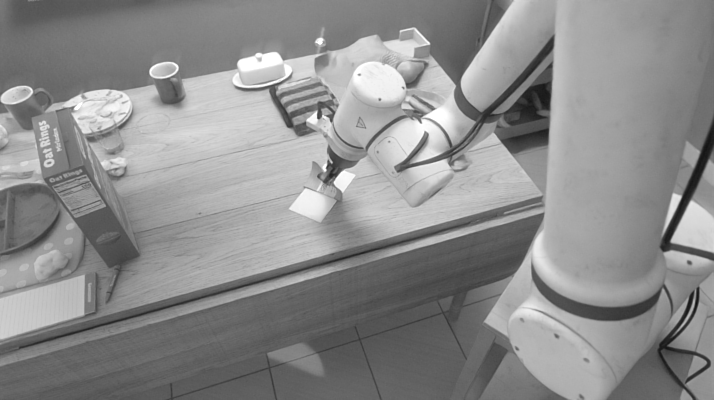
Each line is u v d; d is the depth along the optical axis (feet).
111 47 5.676
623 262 1.712
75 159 2.731
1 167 4.003
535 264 2.005
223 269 3.306
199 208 3.685
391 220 3.585
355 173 3.923
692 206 2.329
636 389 2.644
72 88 5.889
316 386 5.174
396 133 2.610
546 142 7.794
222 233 3.519
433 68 4.942
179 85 4.366
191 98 4.640
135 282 3.243
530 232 3.926
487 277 4.308
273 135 4.255
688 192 1.795
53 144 2.808
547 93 7.688
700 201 6.900
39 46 5.406
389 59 4.864
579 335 1.923
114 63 5.830
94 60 5.724
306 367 5.317
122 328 3.120
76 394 3.506
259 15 5.974
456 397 3.929
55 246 3.443
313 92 4.420
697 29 1.230
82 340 3.066
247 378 5.240
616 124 1.405
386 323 5.668
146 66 5.989
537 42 2.068
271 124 4.359
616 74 1.323
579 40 1.350
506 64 2.236
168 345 3.411
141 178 3.911
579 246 1.744
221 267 3.318
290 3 5.989
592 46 1.324
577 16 1.323
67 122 2.958
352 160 3.062
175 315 3.181
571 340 1.935
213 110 4.508
